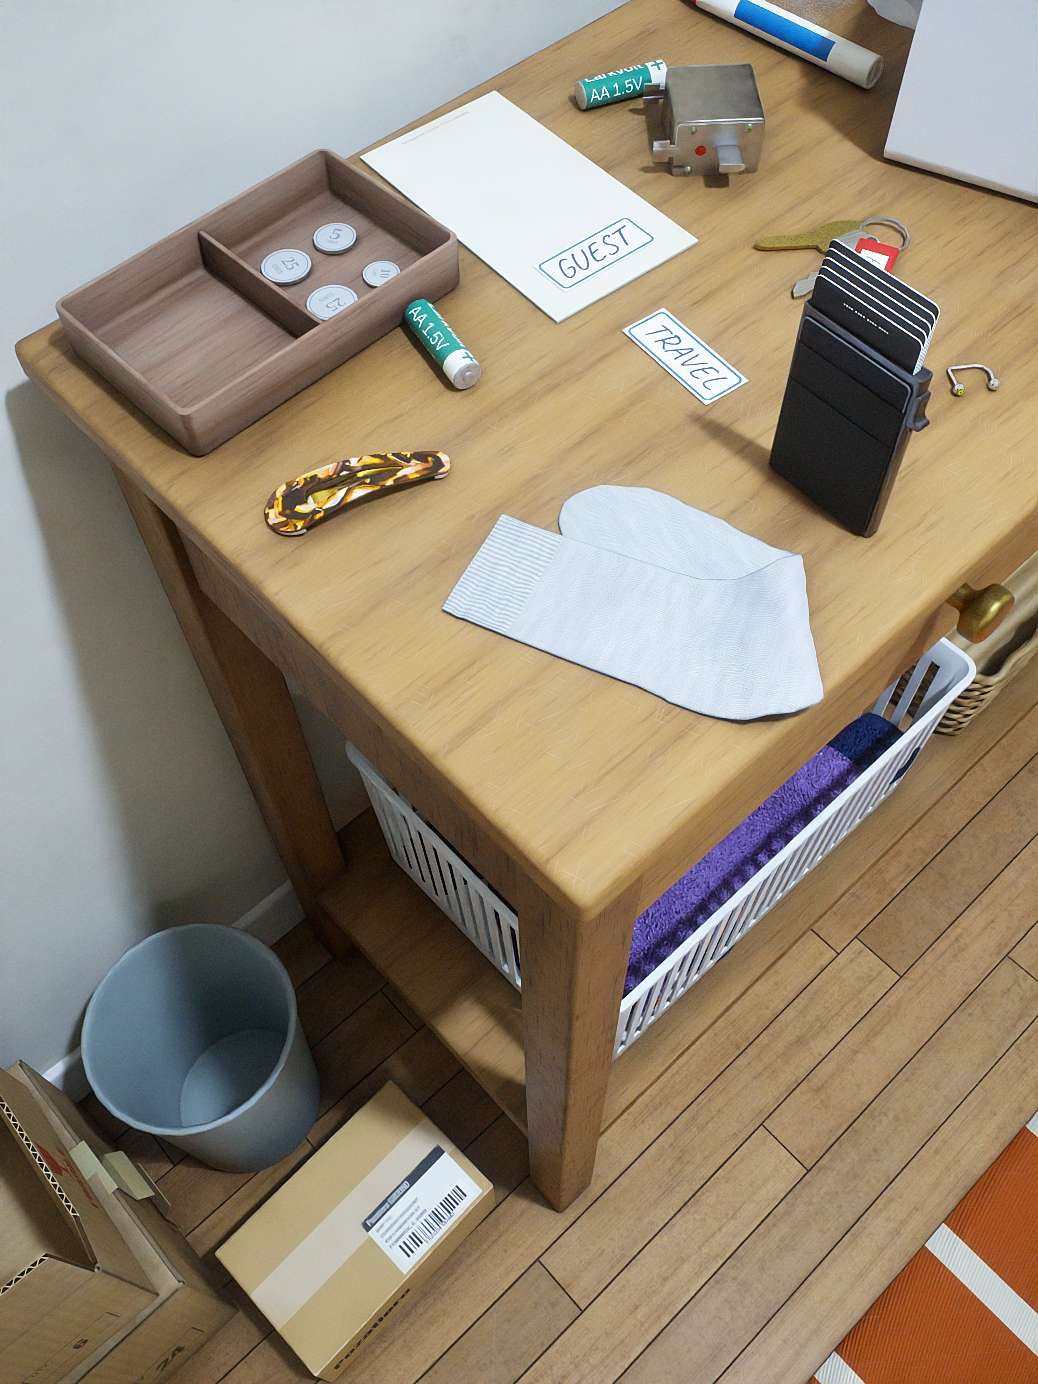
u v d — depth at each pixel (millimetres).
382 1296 1011
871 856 1119
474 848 604
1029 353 567
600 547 510
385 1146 1073
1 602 722
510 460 539
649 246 608
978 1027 1207
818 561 507
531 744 465
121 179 601
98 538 743
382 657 487
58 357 578
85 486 710
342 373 569
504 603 496
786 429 509
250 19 595
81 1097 1183
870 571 504
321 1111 1177
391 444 546
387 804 983
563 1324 1078
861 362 454
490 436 547
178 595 742
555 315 584
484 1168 1147
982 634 593
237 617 694
